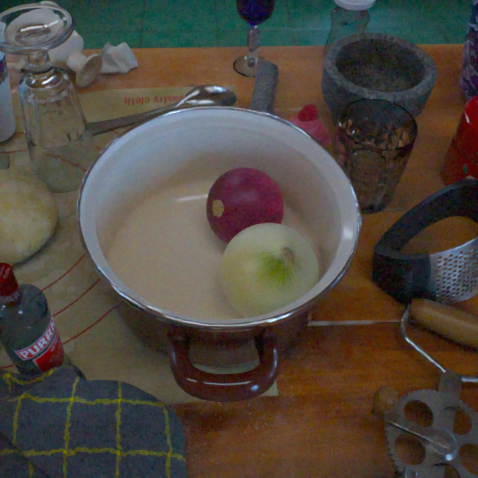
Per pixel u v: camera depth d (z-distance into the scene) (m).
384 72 0.707
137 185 0.569
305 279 0.474
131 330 0.492
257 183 0.535
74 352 0.499
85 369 0.488
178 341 0.438
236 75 0.771
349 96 0.624
